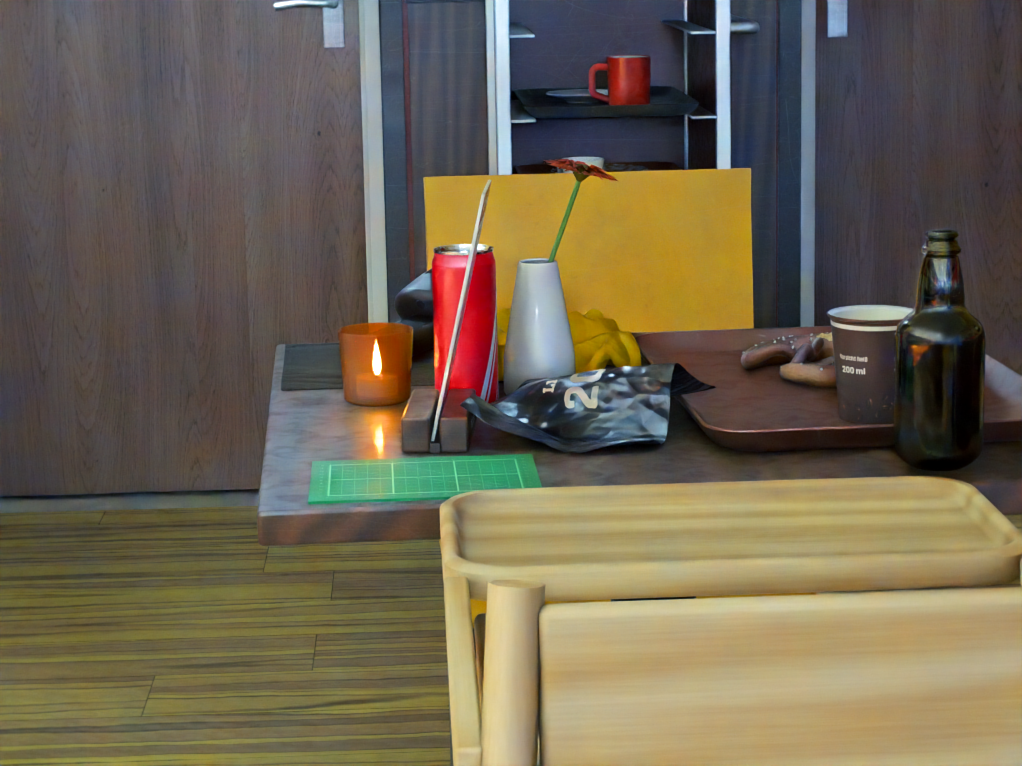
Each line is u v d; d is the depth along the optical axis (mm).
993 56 4732
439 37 4553
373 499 1729
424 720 3431
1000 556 1504
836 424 1945
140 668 3696
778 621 1171
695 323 2923
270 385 4787
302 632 3870
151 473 4810
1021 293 4834
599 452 1877
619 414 1925
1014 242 4812
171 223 4710
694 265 2917
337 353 2327
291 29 4646
